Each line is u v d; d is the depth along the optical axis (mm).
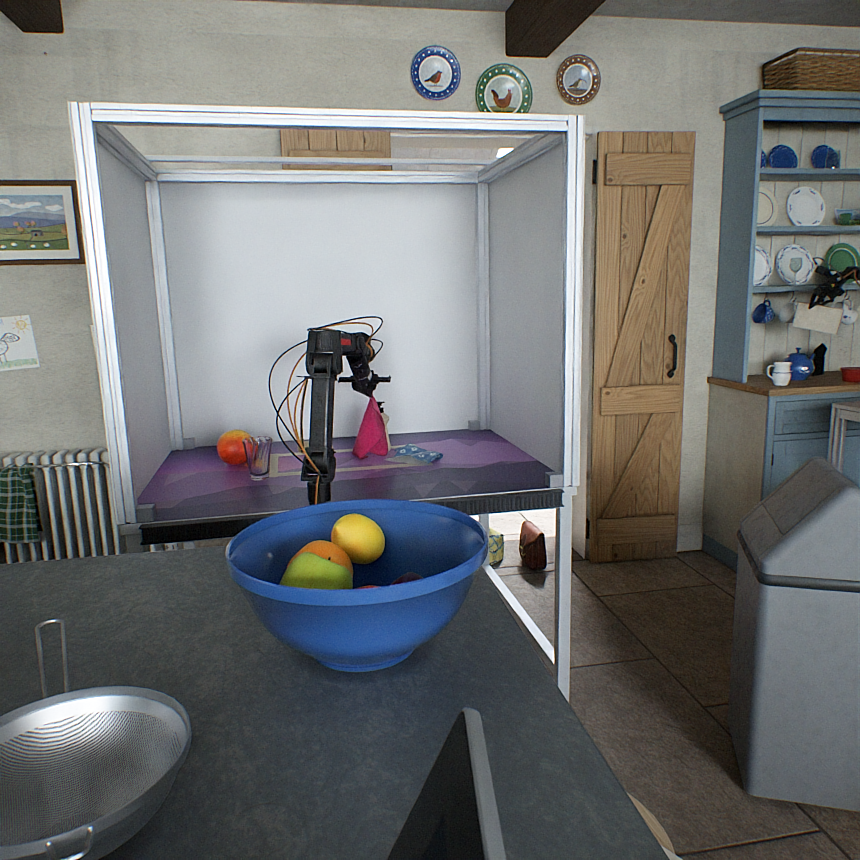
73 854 423
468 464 2212
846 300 3416
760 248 3276
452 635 826
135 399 1981
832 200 3305
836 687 1704
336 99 2862
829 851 1648
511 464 2198
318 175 2459
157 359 2360
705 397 3401
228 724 666
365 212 2544
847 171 3058
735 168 3103
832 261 3347
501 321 2525
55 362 2860
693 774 1919
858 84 2968
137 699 599
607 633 2712
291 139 2780
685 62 3083
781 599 1698
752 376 3345
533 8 2573
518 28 2755
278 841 522
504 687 716
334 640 679
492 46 2927
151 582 1002
